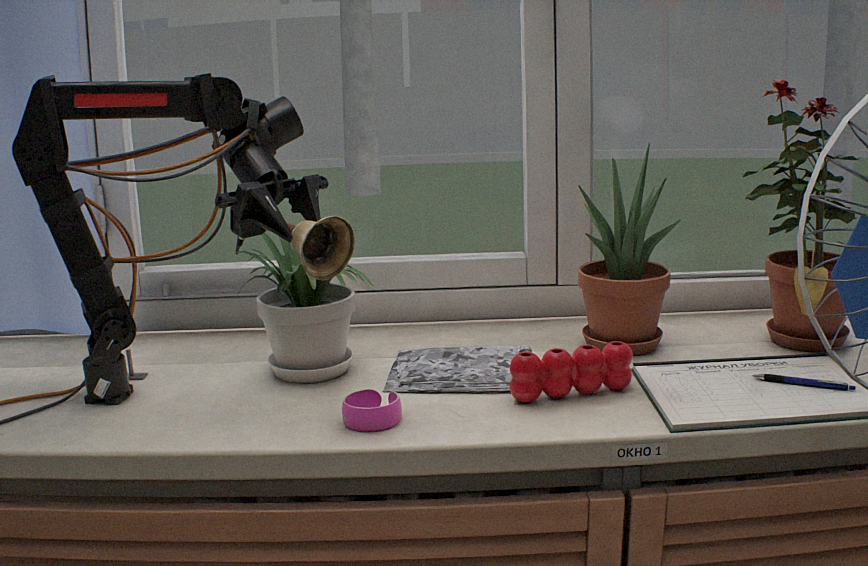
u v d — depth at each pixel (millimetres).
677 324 1412
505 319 1604
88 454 999
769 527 1052
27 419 1095
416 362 1259
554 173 1405
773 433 1008
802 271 690
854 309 698
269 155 1138
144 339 1423
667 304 1468
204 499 1191
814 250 1333
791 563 1072
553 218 1426
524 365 1091
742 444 1011
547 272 1451
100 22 1319
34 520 1023
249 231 1190
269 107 1161
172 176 1059
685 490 1033
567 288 1456
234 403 1143
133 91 1066
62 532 1028
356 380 1215
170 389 1196
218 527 1027
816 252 1282
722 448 1012
